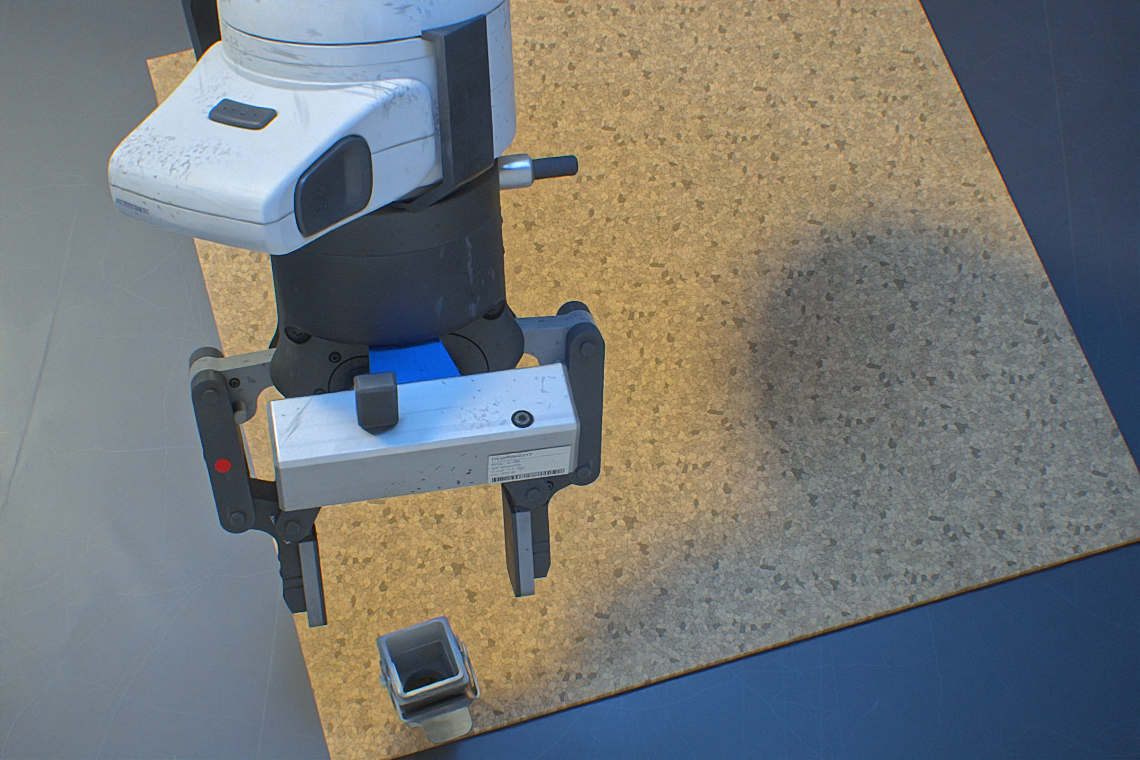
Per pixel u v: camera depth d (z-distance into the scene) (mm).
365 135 563
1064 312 837
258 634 770
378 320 612
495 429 580
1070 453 805
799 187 856
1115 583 786
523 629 769
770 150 864
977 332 827
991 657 772
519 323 663
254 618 773
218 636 769
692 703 761
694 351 821
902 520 791
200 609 774
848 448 804
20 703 757
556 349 665
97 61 882
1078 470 802
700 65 882
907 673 768
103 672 762
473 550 782
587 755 752
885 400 813
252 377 649
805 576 780
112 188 572
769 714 760
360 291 607
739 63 883
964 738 758
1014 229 849
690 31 890
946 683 767
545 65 880
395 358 612
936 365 821
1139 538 791
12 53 883
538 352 664
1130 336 833
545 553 700
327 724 751
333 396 585
